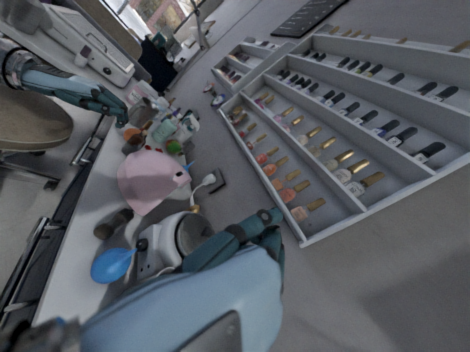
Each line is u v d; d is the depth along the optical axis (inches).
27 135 14.07
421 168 7.35
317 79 16.76
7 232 17.17
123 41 32.97
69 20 13.23
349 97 13.62
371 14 16.69
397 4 15.06
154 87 56.67
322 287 9.49
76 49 14.15
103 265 6.31
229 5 71.91
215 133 24.72
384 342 6.88
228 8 69.36
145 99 17.51
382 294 7.74
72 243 6.74
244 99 21.77
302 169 13.52
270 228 4.11
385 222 9.02
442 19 11.57
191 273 2.00
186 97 41.17
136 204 10.83
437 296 6.53
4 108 13.15
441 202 7.81
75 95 6.61
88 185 9.06
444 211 7.60
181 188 19.12
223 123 24.66
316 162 10.98
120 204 10.37
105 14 28.12
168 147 20.00
